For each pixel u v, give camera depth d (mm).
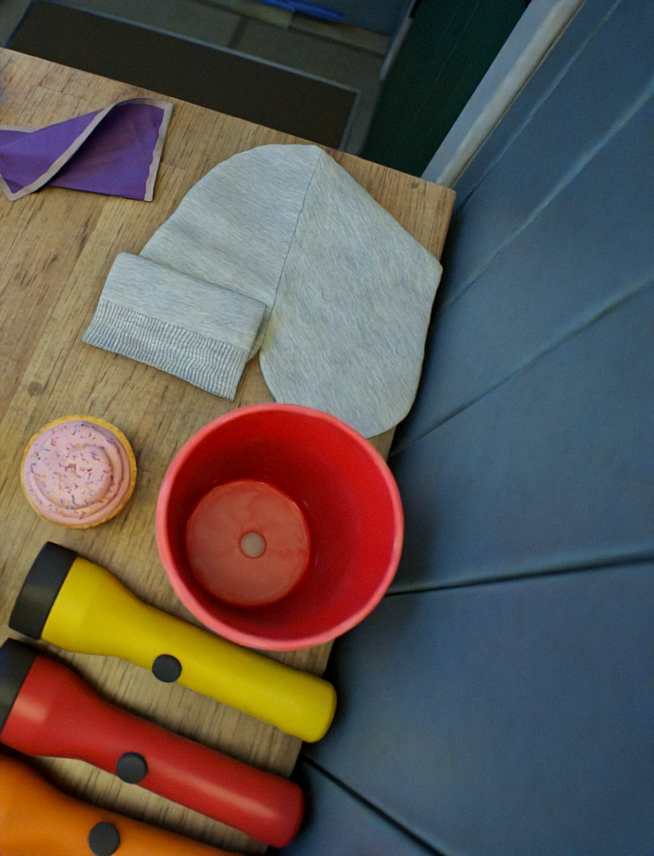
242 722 355
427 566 307
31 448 365
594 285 244
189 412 408
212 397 411
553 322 268
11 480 396
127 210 452
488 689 216
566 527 207
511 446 267
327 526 357
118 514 390
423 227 447
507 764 190
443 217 449
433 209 451
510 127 418
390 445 402
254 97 1583
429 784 229
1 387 414
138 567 380
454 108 653
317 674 362
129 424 406
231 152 466
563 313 261
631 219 231
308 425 315
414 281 428
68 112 478
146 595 376
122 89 484
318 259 434
